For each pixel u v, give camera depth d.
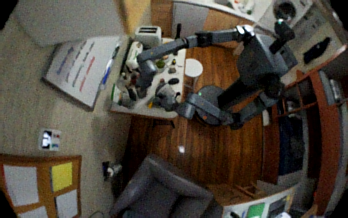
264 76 0.552
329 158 0.460
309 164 1.032
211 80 1.963
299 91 1.002
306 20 0.810
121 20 0.203
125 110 0.963
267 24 1.306
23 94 0.199
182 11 1.471
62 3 0.119
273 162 1.344
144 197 0.986
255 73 0.632
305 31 1.012
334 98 0.559
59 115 0.407
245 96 1.020
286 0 0.725
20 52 0.142
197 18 1.561
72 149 0.503
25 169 0.176
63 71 0.383
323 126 0.639
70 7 0.138
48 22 0.150
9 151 0.119
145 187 0.889
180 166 1.553
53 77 0.332
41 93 0.289
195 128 1.716
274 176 1.238
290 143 1.247
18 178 0.124
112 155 1.064
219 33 0.636
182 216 0.806
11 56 0.105
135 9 0.219
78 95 0.522
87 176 0.628
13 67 0.129
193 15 1.517
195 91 1.879
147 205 0.957
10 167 0.100
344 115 0.493
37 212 0.143
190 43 0.650
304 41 1.210
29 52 0.184
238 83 1.081
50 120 0.351
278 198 0.798
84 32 0.220
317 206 0.326
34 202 0.157
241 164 1.608
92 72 0.612
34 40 0.184
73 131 0.515
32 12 0.086
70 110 0.483
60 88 0.385
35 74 0.242
